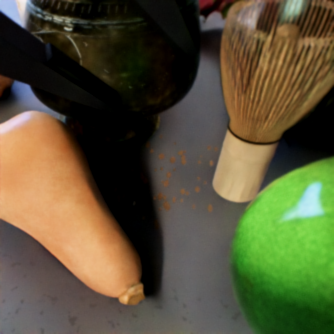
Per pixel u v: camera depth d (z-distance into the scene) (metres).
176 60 0.216
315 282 0.103
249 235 0.129
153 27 0.093
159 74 0.214
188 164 0.258
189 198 0.234
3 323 0.179
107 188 0.244
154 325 0.175
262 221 0.125
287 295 0.109
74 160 0.188
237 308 0.179
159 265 0.199
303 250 0.107
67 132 0.197
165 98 0.227
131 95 0.217
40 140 0.183
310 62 0.200
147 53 0.205
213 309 0.180
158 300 0.184
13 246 0.213
